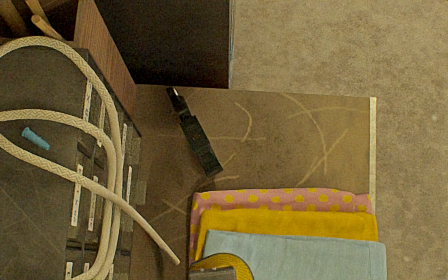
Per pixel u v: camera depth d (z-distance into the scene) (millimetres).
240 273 798
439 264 1870
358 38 2032
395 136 1959
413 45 2028
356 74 2004
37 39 610
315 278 949
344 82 1998
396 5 2059
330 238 970
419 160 1942
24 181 592
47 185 591
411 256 1875
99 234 731
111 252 665
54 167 576
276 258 958
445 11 2055
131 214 732
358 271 945
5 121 605
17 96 611
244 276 801
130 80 981
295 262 958
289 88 1993
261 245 958
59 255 577
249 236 960
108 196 638
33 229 582
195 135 921
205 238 954
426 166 1937
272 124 1030
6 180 592
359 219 957
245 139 1024
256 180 1009
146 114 1033
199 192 1004
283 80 1999
